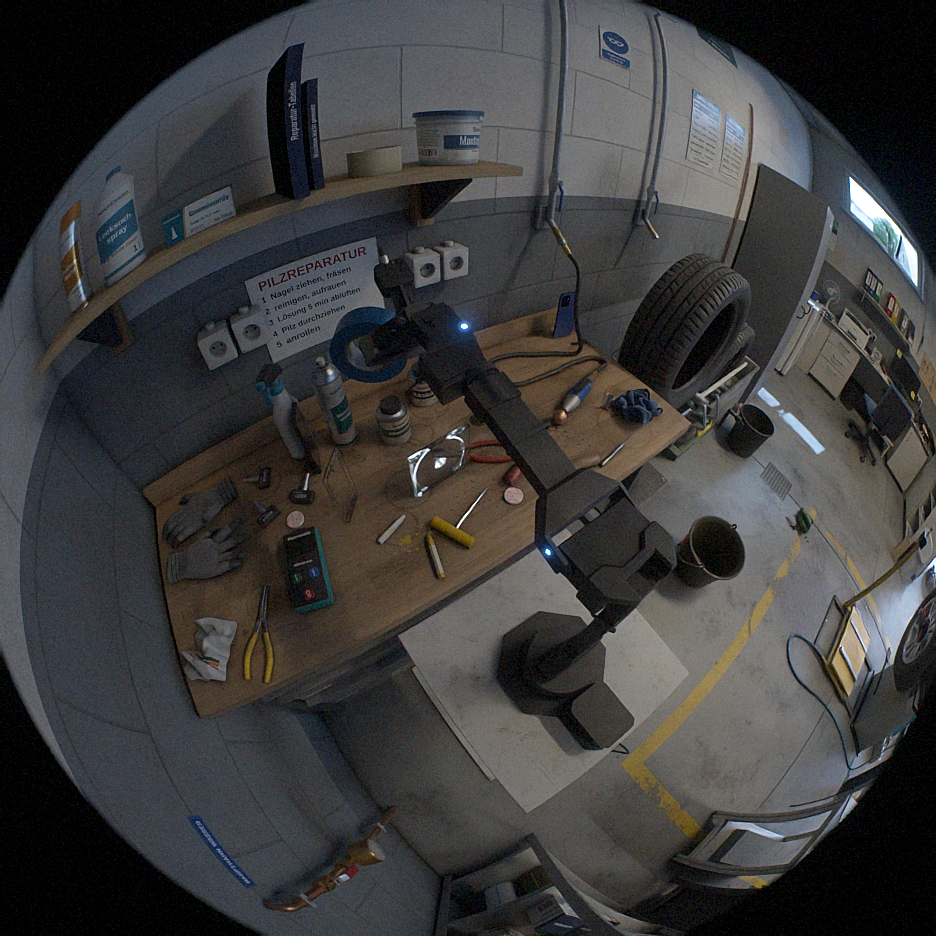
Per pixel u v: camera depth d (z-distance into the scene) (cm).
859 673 102.1
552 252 99.3
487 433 87.6
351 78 34.6
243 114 29.4
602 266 115.5
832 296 216.7
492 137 61.0
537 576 74.4
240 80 19.9
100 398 49.0
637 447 86.5
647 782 99.7
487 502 76.4
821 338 237.0
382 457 82.8
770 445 206.9
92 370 43.7
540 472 33.7
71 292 22.7
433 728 117.0
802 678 114.3
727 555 144.8
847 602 128.5
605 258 113.1
